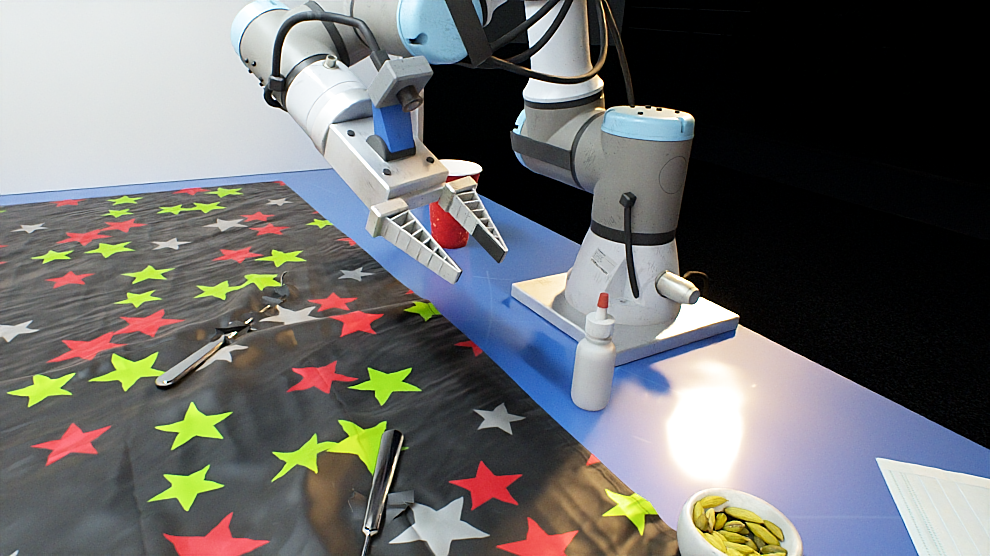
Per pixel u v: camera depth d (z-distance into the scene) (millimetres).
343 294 720
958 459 500
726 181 5021
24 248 796
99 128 1026
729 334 679
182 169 1113
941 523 429
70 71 980
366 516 403
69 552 373
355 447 464
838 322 2727
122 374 548
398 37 473
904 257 3555
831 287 3089
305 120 504
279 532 393
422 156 495
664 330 644
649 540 404
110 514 401
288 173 1203
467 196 500
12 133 969
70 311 649
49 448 456
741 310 2789
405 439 486
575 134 669
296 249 841
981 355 2514
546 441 493
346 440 466
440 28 458
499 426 507
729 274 3179
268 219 947
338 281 752
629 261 629
